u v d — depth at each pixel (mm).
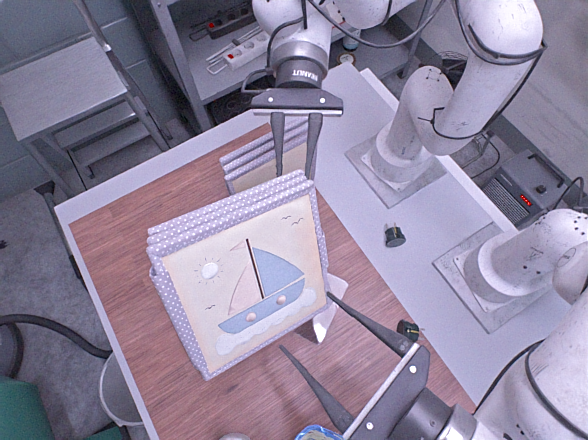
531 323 770
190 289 397
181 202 876
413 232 848
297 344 753
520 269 648
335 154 929
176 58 1138
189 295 399
